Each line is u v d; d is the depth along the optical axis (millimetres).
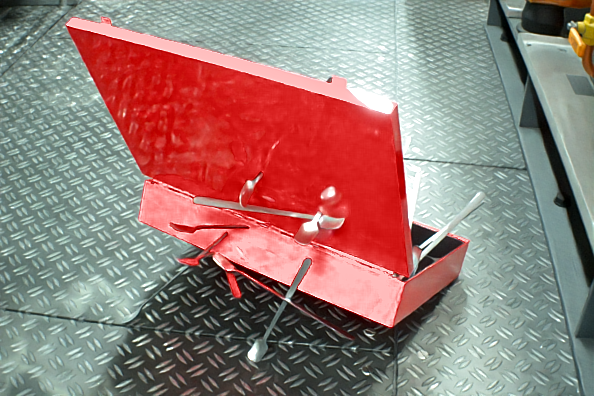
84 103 1481
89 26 741
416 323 988
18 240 1096
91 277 1035
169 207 956
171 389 872
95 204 1185
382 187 694
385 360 929
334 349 943
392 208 715
